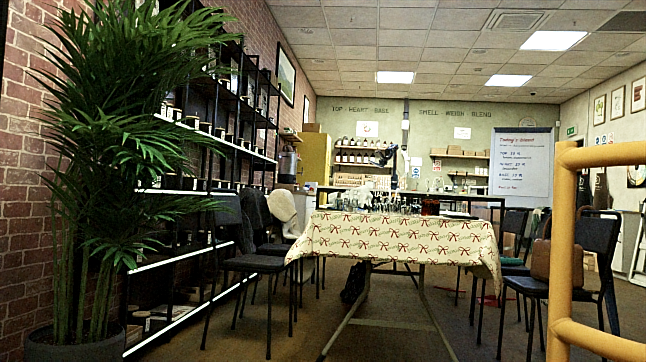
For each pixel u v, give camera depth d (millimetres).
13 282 1600
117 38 1343
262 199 3164
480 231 1907
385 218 1959
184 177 2567
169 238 2771
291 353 2258
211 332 2515
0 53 1210
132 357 2078
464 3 4507
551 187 4976
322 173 6565
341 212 1990
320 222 1993
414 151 8731
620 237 5565
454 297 3876
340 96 8935
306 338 2511
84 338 1552
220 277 3272
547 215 2632
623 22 4757
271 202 3524
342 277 4529
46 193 1736
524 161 5141
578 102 7698
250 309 3064
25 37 1591
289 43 6023
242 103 3344
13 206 1580
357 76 7412
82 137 1287
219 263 3705
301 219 5244
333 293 3741
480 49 5783
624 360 1402
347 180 8718
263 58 4805
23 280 1645
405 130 8624
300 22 5257
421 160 8702
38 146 1681
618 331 2226
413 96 8567
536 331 2945
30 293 1683
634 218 5511
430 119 8723
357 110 8886
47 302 1775
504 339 2721
